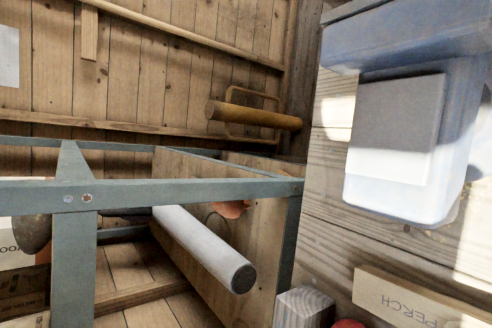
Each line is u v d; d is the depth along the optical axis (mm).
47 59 911
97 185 267
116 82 1050
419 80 156
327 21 183
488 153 181
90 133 1022
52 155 959
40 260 457
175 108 1215
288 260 474
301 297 299
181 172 852
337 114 304
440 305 200
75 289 270
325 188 316
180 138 1252
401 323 222
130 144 1048
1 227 418
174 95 1203
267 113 1312
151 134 1166
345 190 206
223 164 633
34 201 238
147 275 886
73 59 957
